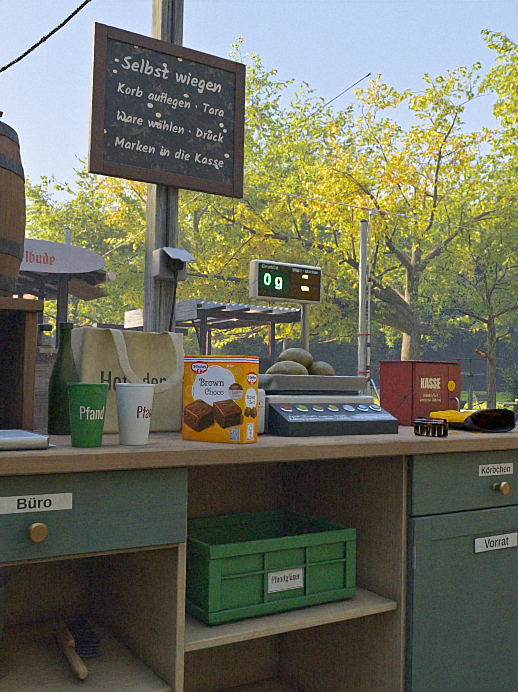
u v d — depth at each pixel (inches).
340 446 60.50
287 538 62.80
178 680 53.97
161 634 56.25
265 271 80.55
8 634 64.62
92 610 70.00
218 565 59.01
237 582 60.36
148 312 77.61
